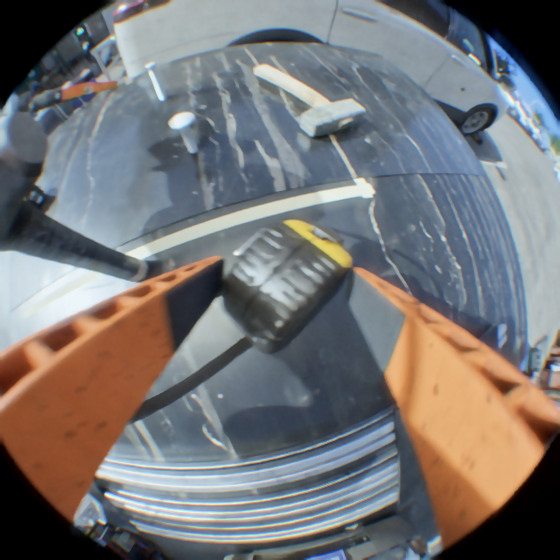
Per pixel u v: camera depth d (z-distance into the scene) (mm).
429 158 324
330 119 268
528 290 1248
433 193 311
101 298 248
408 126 337
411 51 528
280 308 78
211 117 303
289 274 79
